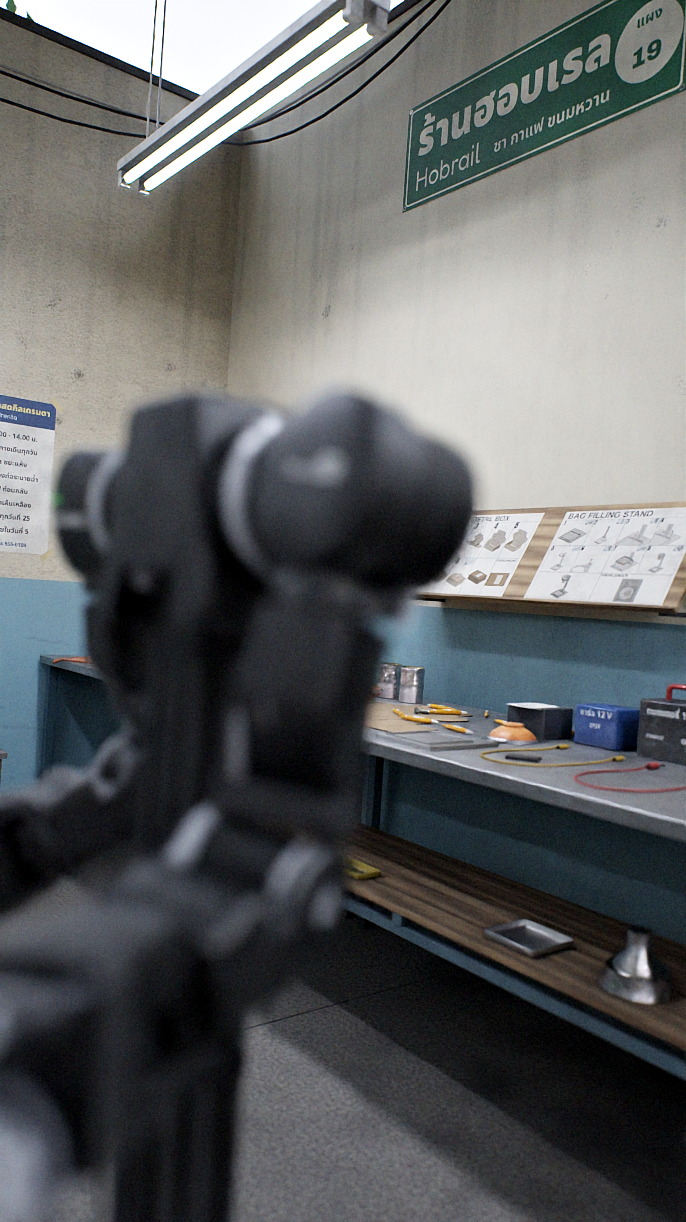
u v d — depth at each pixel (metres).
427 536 0.493
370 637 0.491
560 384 2.644
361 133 3.440
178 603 0.570
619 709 2.137
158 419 0.601
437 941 1.889
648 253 2.431
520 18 2.830
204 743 0.618
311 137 3.701
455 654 2.930
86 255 3.719
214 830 0.503
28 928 2.908
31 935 0.405
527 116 2.787
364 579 0.508
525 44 2.809
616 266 2.510
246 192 4.085
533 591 2.469
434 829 2.970
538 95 2.756
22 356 3.584
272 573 0.548
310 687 0.477
